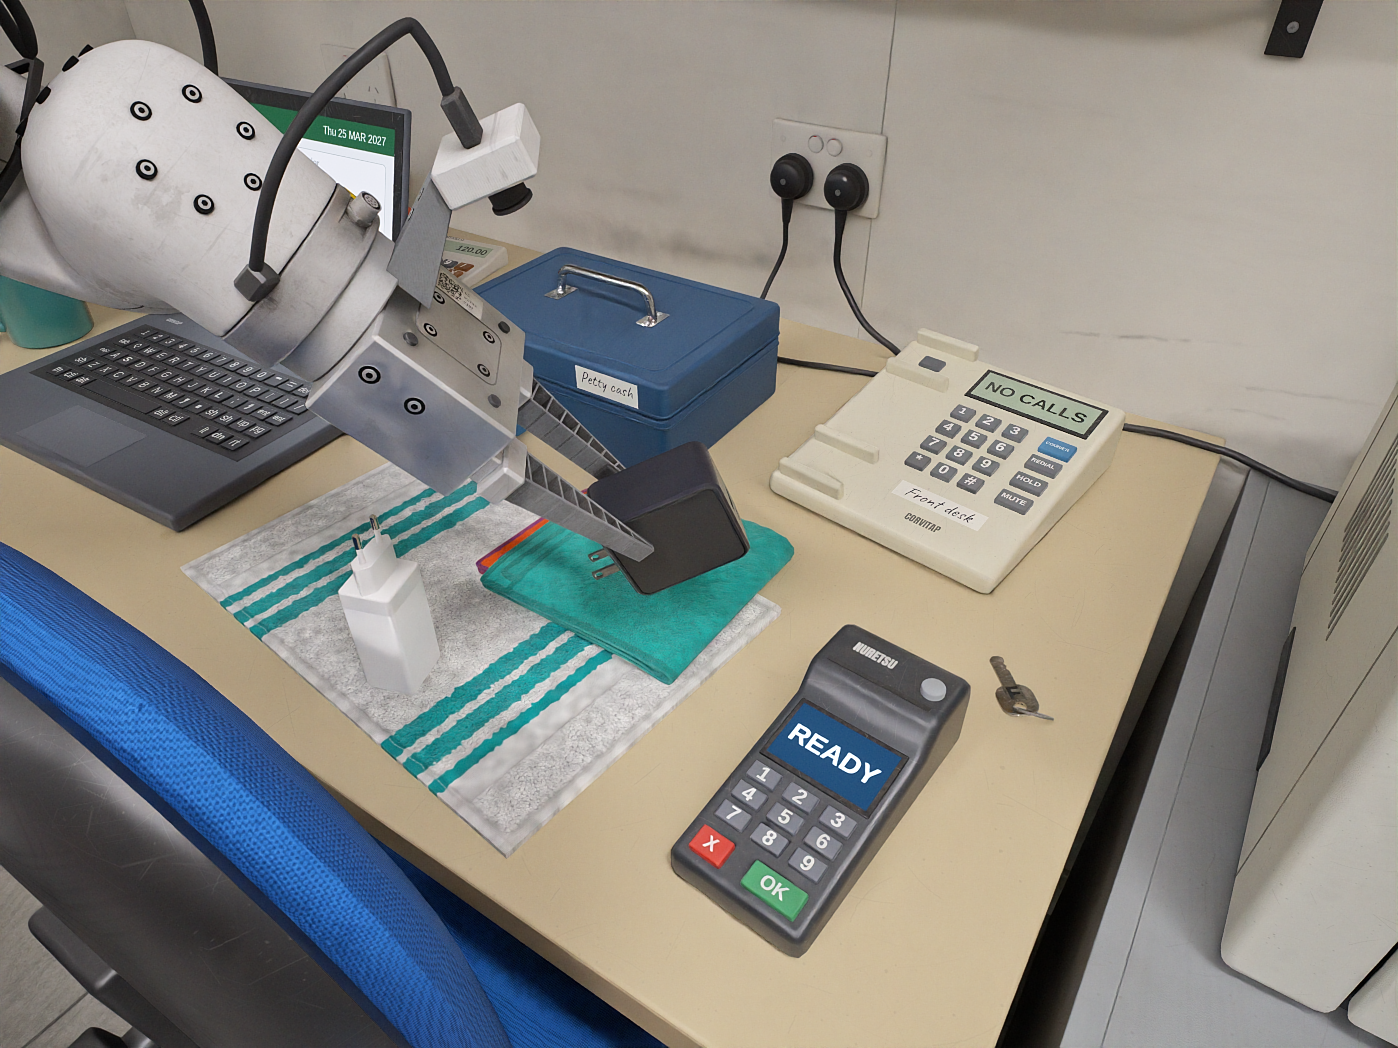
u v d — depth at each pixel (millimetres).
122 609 620
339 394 361
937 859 471
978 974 424
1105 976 443
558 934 440
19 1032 1112
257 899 279
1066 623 607
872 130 822
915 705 479
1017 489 663
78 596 361
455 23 1020
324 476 744
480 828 481
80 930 311
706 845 446
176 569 653
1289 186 672
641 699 551
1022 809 494
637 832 484
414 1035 326
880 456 705
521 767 512
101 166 299
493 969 697
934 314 881
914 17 754
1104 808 932
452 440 381
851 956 431
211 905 272
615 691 556
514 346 425
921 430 719
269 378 834
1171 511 704
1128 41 681
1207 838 503
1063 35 702
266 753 312
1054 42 708
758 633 599
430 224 346
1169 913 469
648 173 981
